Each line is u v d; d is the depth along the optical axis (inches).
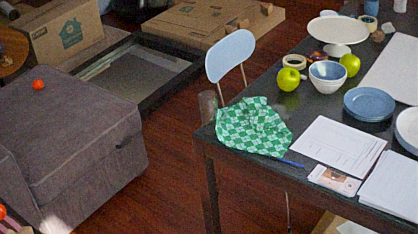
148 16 163.09
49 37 138.44
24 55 120.29
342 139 60.54
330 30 76.65
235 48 84.15
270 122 62.66
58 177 79.28
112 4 166.21
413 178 52.43
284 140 61.24
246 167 61.03
